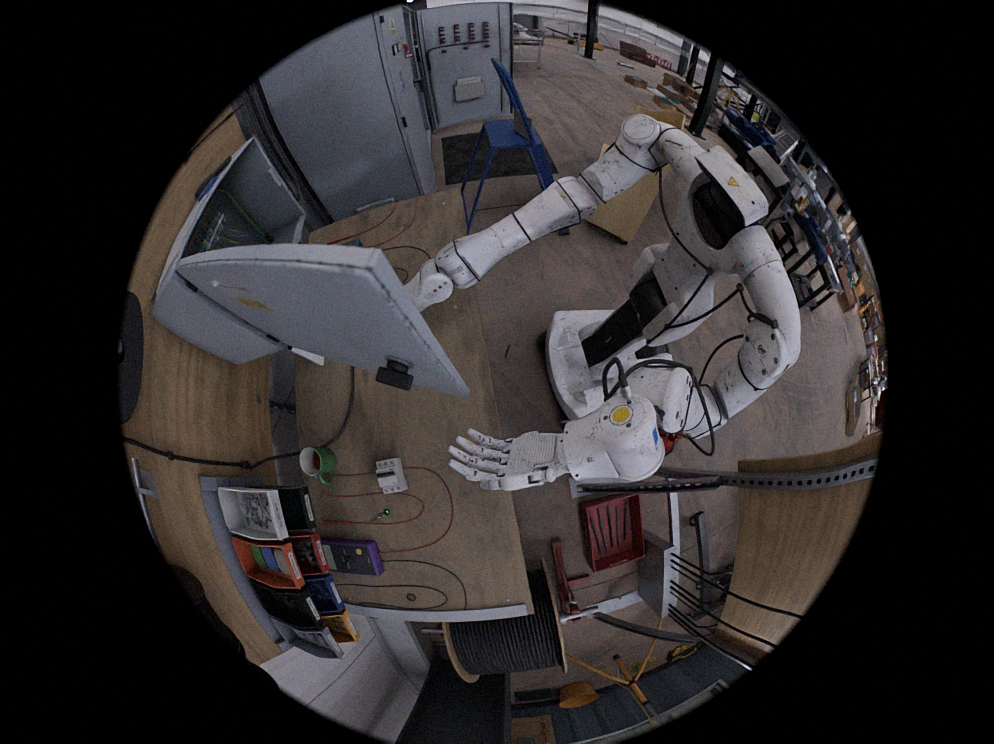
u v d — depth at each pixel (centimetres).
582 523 156.5
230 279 18.0
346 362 52.5
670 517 125.7
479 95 183.9
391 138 91.1
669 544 119.4
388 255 91.4
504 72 70.9
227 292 23.0
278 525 40.4
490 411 80.7
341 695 31.6
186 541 14.8
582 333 117.9
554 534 155.5
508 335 179.6
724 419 51.2
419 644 117.3
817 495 32.6
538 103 241.5
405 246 91.6
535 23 327.3
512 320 181.5
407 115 91.3
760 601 39.3
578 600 145.1
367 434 79.5
